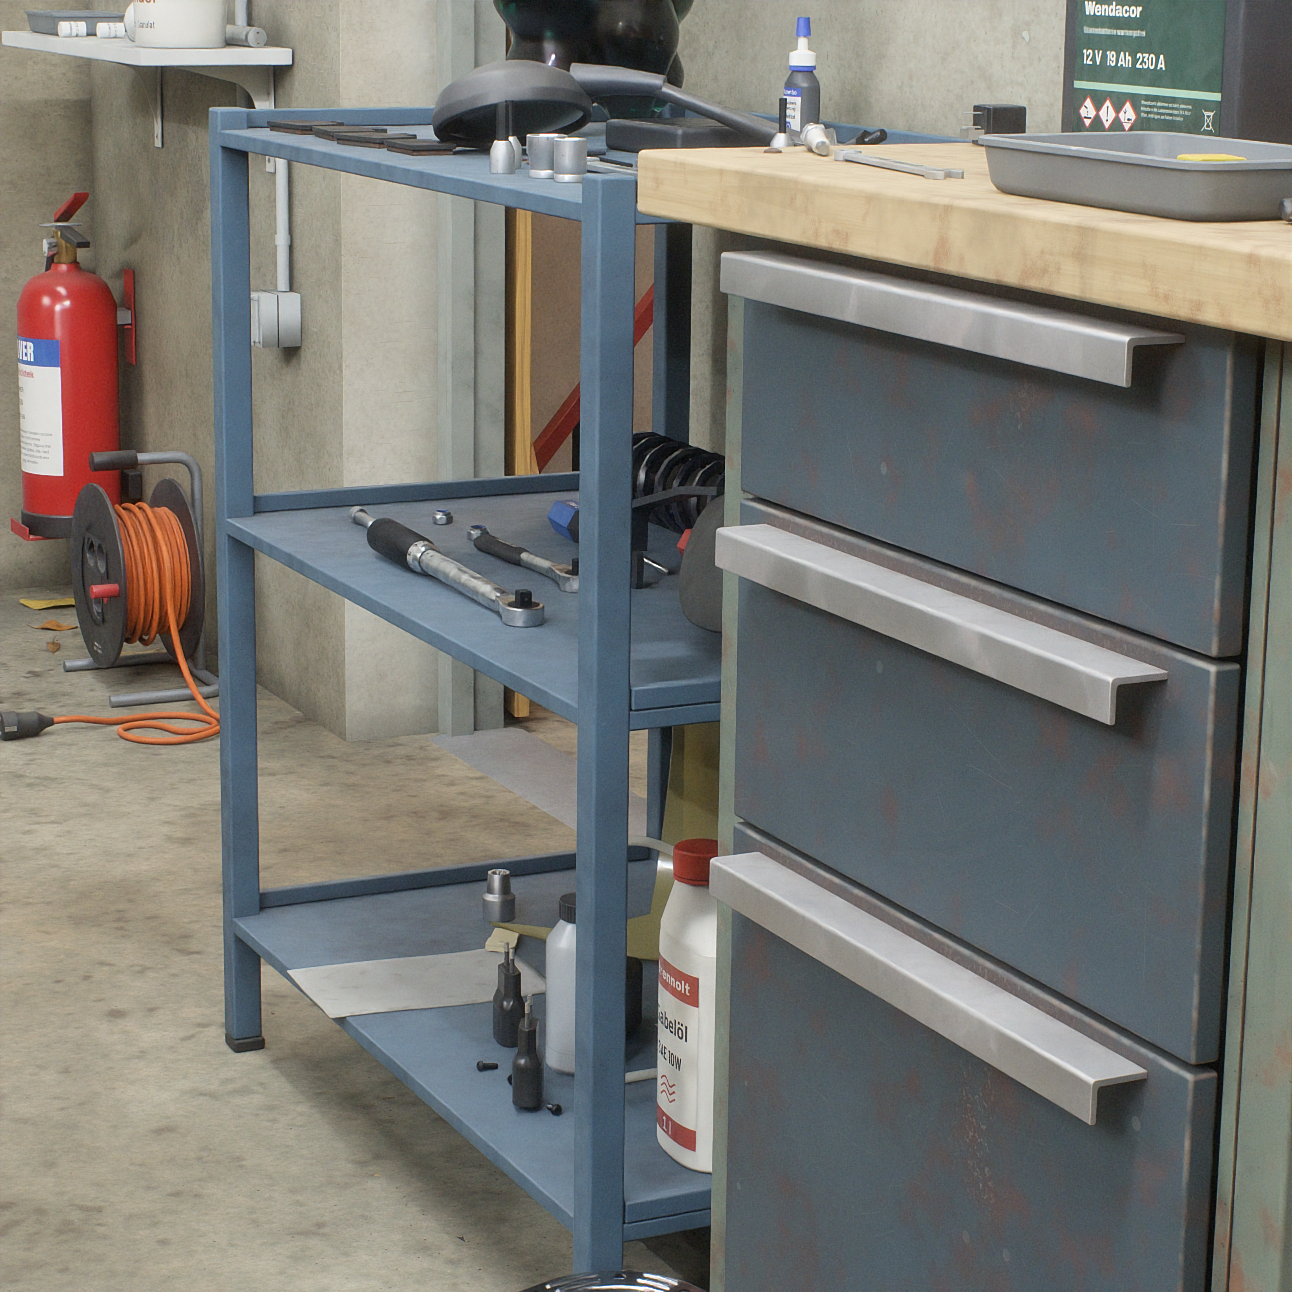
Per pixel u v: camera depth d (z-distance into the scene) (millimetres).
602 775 2114
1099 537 1589
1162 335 1504
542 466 4438
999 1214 1735
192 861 3476
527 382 3984
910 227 1668
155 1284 2398
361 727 3995
